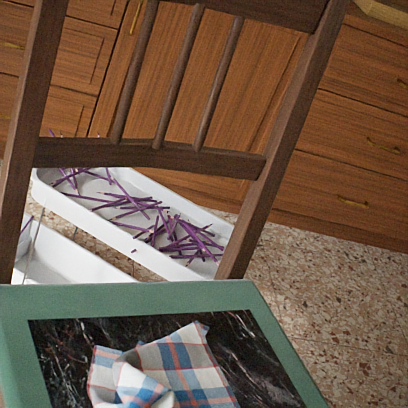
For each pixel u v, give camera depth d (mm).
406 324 1900
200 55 1697
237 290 1004
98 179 1369
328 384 1588
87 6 1587
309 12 841
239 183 1949
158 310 911
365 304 1913
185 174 1907
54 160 818
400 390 1653
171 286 961
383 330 1839
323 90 1786
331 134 1862
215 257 1289
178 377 820
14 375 738
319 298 1862
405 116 1860
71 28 1621
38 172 1285
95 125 1789
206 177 1921
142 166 896
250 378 862
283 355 920
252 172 960
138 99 1757
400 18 1730
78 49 1651
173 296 945
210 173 939
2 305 818
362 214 2042
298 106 910
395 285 2051
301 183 1953
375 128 1861
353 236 2163
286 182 1947
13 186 795
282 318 1737
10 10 1576
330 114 1823
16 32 1608
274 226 2090
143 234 1271
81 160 839
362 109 1826
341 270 2016
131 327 865
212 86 867
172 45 1674
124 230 1261
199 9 791
